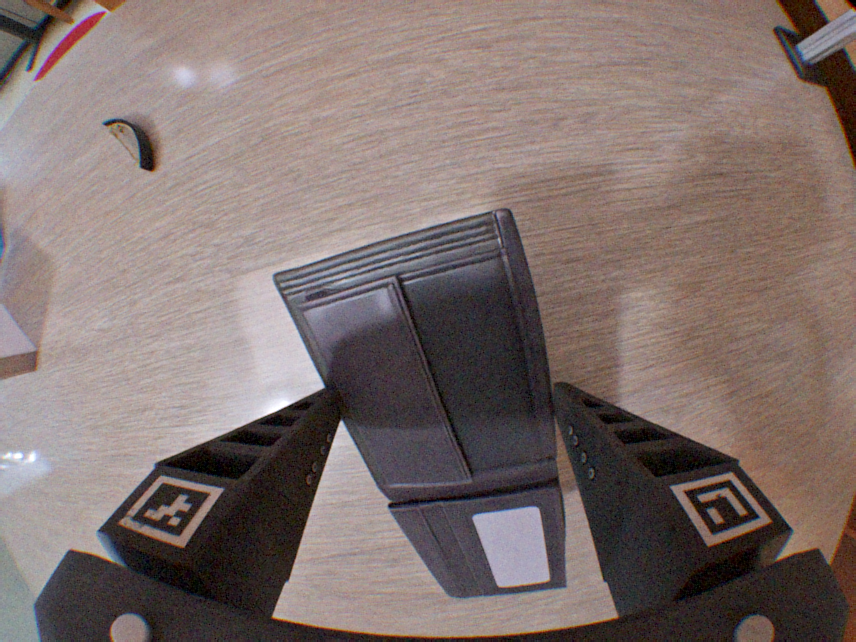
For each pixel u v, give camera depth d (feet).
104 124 0.695
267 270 0.743
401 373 0.351
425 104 0.683
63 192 0.781
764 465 0.689
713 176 0.639
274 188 0.725
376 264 0.319
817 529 0.681
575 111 0.658
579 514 0.742
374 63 0.680
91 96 0.742
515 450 0.388
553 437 0.380
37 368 0.858
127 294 0.783
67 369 0.835
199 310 0.766
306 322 0.343
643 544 0.170
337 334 0.343
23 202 0.807
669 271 0.675
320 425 0.334
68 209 0.783
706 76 0.606
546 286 0.702
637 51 0.621
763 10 0.520
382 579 0.798
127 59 0.720
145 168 0.708
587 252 0.688
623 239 0.678
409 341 0.336
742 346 0.671
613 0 0.606
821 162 0.578
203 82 0.712
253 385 0.771
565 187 0.678
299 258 0.735
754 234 0.641
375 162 0.704
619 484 0.216
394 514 0.468
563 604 0.771
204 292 0.761
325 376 0.378
